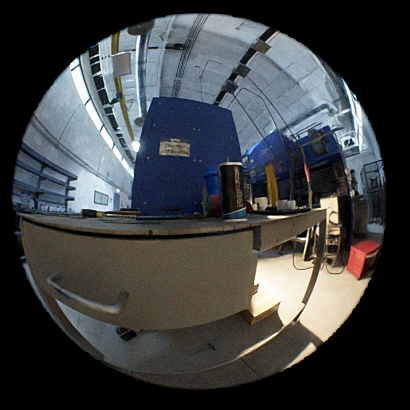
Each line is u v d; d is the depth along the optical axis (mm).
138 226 139
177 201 976
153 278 109
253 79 2400
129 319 84
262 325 299
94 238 92
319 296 353
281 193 2892
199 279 125
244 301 142
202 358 145
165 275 114
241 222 168
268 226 174
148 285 105
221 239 140
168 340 255
